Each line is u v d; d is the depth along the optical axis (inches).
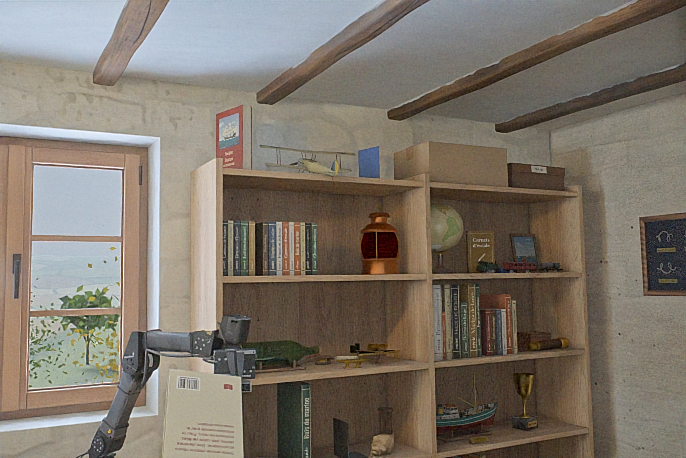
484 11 69.86
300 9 68.57
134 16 65.32
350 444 99.57
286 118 100.62
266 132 98.89
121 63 79.51
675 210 102.87
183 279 91.12
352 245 103.14
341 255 102.08
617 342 111.86
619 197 112.18
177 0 65.90
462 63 86.59
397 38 77.25
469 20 72.23
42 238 90.14
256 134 98.18
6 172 88.01
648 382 106.33
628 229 110.52
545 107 109.43
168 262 90.40
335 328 100.57
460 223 101.97
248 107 88.69
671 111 103.80
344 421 100.00
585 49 82.04
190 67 86.39
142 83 90.68
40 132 87.41
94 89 87.57
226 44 78.28
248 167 87.98
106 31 73.65
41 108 84.46
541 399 117.24
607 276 114.01
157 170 92.36
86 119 86.75
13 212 87.59
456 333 99.29
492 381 113.94
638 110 109.19
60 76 85.82
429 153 98.49
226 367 63.72
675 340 102.44
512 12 70.25
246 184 91.22
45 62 83.53
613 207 113.18
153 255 93.21
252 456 92.81
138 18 65.78
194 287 88.69
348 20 71.67
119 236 94.93
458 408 110.11
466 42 78.93
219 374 63.97
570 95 102.69
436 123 113.96
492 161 103.65
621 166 111.92
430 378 94.04
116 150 95.85
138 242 95.33
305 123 101.98
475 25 73.68
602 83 96.59
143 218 96.86
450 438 100.31
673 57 85.60
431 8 68.86
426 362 94.84
